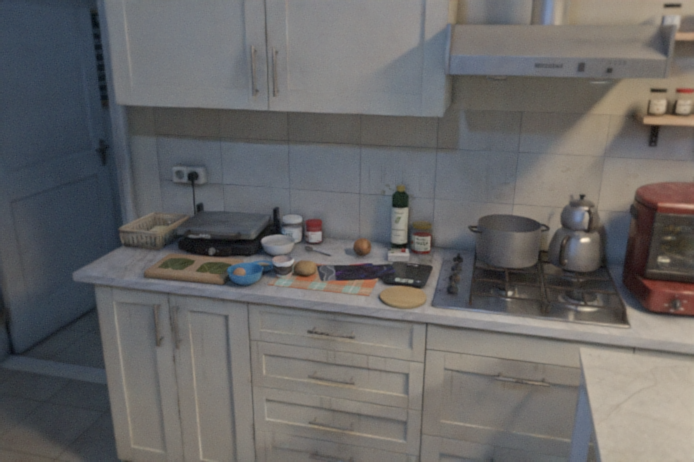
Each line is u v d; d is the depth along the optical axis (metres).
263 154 2.399
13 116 3.062
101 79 3.919
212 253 2.184
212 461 2.194
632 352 1.685
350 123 2.274
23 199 3.181
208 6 1.939
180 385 2.119
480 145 2.181
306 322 1.924
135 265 2.126
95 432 2.616
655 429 1.279
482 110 2.142
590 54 1.587
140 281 1.993
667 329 1.689
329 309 1.851
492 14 2.038
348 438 2.012
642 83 1.991
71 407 2.790
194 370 2.094
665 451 1.211
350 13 1.837
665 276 1.787
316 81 1.927
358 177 2.331
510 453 1.878
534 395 1.807
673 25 1.511
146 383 2.165
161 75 2.052
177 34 1.993
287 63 1.925
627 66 1.564
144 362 2.138
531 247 1.986
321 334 1.871
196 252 2.208
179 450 2.214
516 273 2.063
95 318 3.671
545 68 1.613
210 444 2.179
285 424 2.059
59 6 3.299
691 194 1.843
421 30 1.802
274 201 2.450
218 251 2.190
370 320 1.856
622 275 1.977
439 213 2.296
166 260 2.115
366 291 1.920
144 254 2.234
